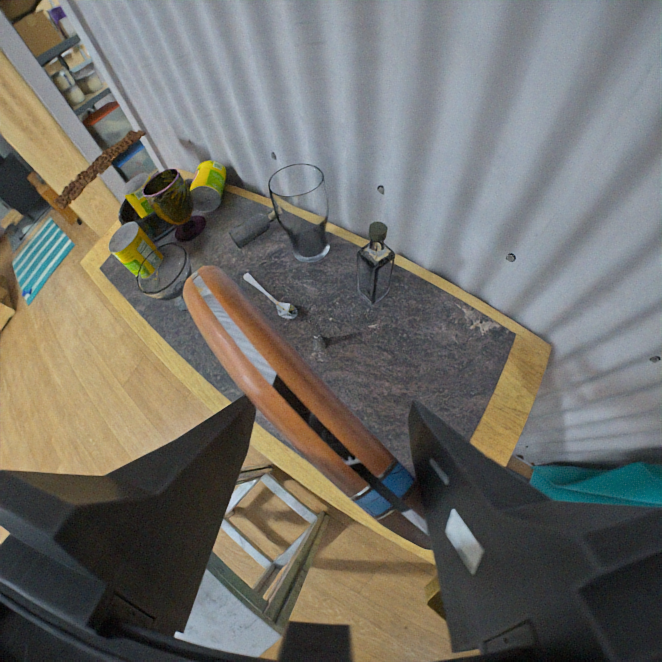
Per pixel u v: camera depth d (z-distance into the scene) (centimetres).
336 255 50.2
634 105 11.8
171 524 5.0
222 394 42.3
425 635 73.1
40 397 133.5
